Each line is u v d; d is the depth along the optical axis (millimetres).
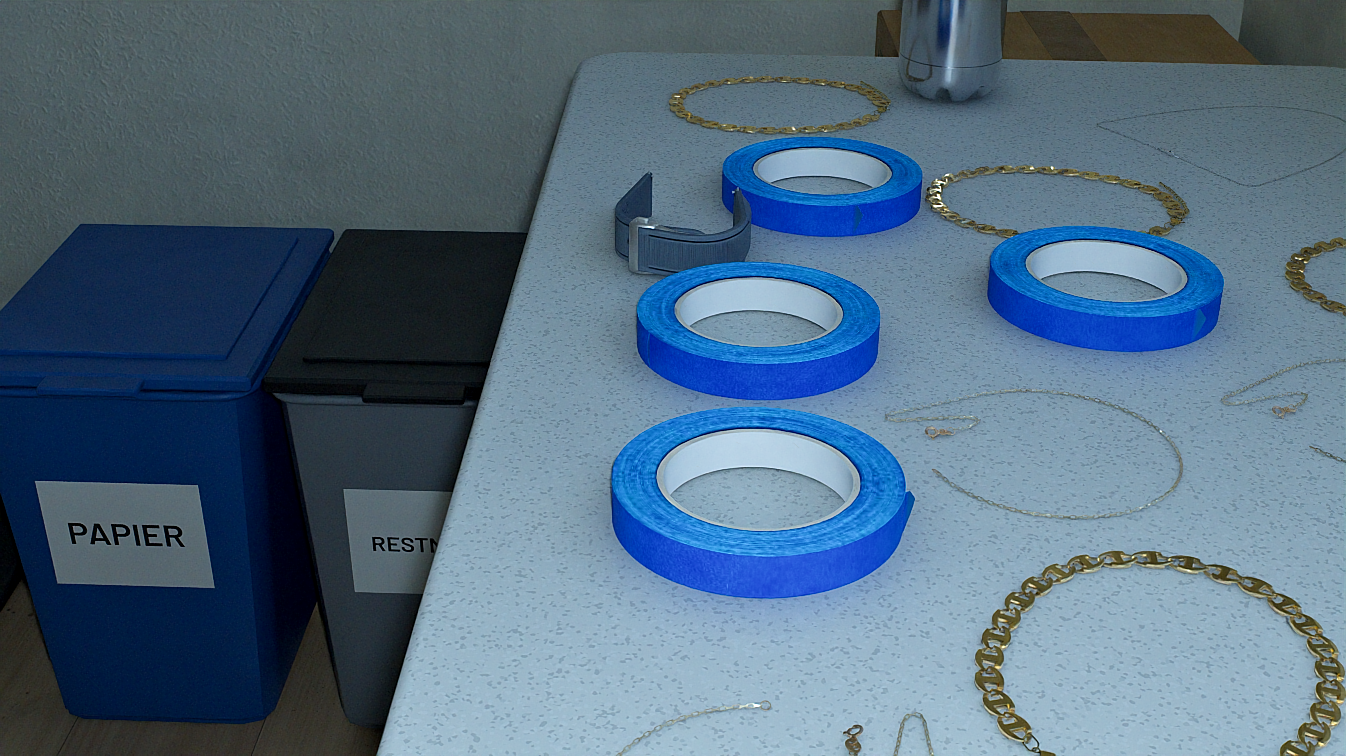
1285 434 754
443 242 1772
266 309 1631
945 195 1017
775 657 603
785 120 1141
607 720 571
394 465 1548
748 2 1753
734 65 1254
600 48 1780
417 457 1542
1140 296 887
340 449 1541
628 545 661
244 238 1778
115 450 1550
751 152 1026
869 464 689
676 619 624
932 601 635
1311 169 1065
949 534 678
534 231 961
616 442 742
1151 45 1604
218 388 1507
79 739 1698
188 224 1887
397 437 1532
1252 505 699
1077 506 698
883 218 961
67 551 1610
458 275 1696
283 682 1757
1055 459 732
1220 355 825
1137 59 1562
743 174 992
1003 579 649
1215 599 638
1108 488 711
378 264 1719
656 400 778
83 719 1726
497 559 658
